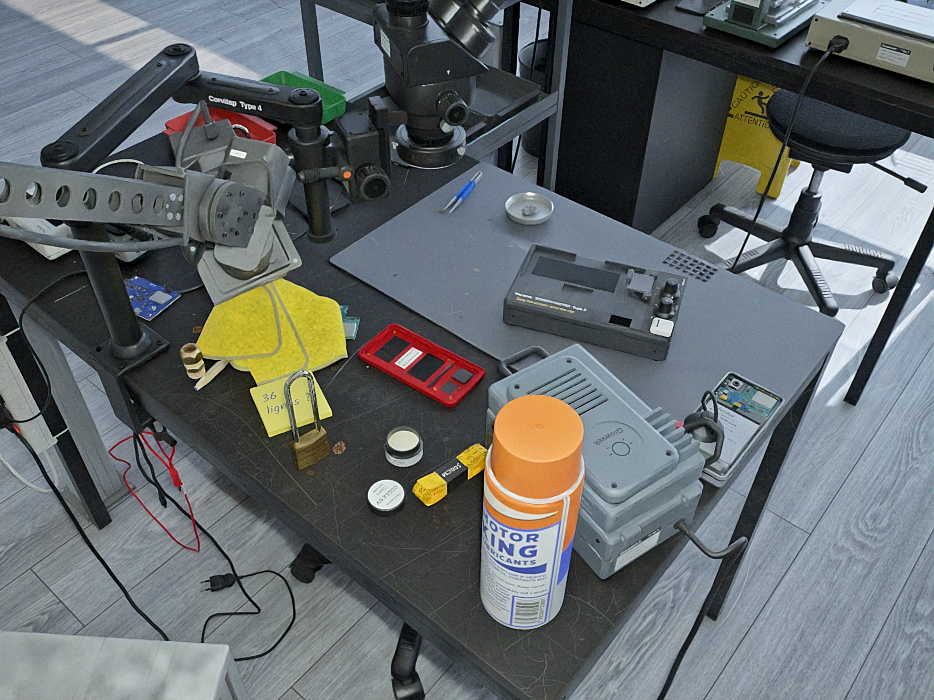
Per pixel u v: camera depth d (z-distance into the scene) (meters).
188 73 1.051
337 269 1.202
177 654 0.759
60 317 1.124
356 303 1.150
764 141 2.589
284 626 1.608
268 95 1.042
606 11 1.896
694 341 1.099
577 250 1.235
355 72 3.249
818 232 2.535
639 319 1.059
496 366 1.066
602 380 0.897
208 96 1.061
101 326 1.112
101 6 3.670
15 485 1.837
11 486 1.835
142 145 1.438
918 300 2.314
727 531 1.771
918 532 1.774
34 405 1.474
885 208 2.629
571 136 2.320
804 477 1.875
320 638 1.591
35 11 3.625
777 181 2.630
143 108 0.973
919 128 1.599
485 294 1.162
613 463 0.798
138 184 0.661
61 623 1.607
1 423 1.449
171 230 0.736
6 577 1.676
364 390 1.034
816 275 2.204
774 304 1.153
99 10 3.639
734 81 2.449
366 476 0.940
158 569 1.693
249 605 1.638
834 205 2.638
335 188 1.350
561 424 0.671
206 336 1.059
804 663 1.566
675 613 1.635
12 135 2.888
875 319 2.256
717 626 1.617
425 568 0.858
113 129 0.926
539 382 0.872
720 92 2.404
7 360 1.392
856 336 2.207
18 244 1.236
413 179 1.371
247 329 1.042
